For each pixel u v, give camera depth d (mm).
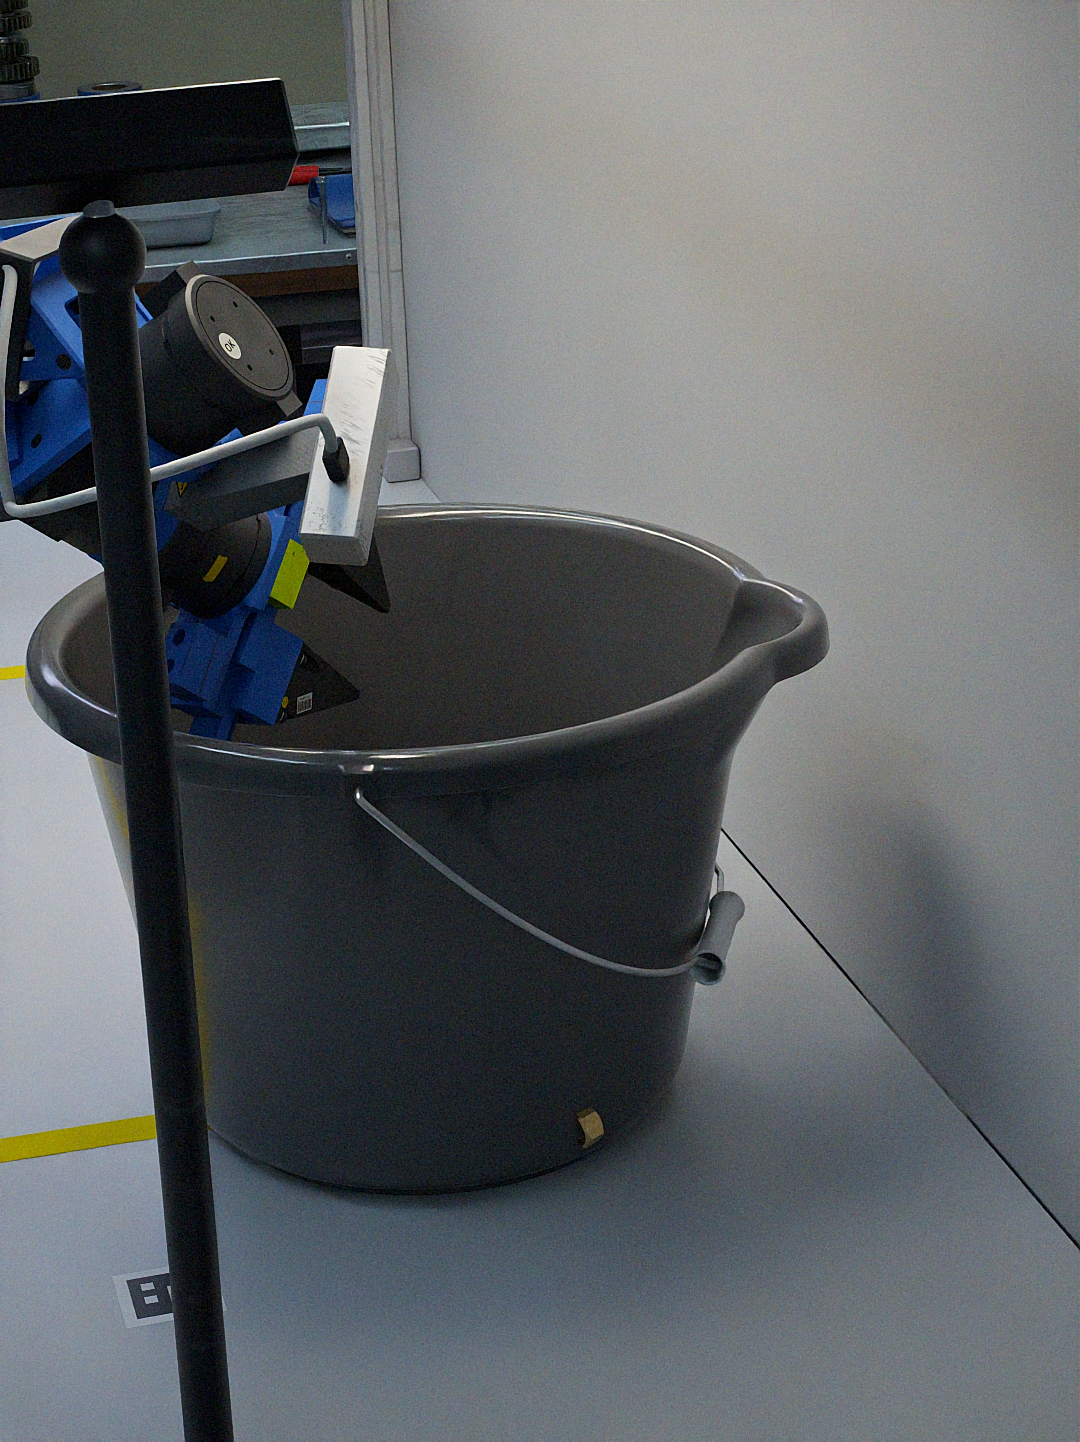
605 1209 1378
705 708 1296
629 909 1341
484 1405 1240
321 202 2982
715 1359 1264
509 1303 1309
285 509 1381
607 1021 1364
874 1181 1392
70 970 1625
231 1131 1404
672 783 1328
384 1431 1226
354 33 2315
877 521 1455
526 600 1549
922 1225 1356
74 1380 1268
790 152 1504
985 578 1336
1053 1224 1352
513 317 2075
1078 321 1210
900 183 1371
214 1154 1437
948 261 1330
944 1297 1301
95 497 1175
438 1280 1328
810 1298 1304
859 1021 1538
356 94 2332
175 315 1251
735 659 1333
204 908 1331
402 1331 1292
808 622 1372
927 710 1425
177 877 1043
